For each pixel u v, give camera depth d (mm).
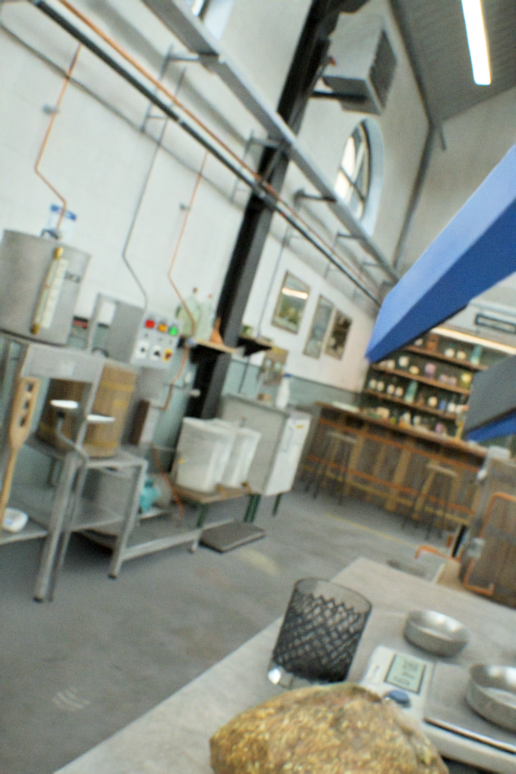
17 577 2578
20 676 1859
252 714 423
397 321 143
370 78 4317
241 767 384
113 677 2049
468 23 3288
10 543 2916
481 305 8337
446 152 9027
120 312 3173
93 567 2976
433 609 968
